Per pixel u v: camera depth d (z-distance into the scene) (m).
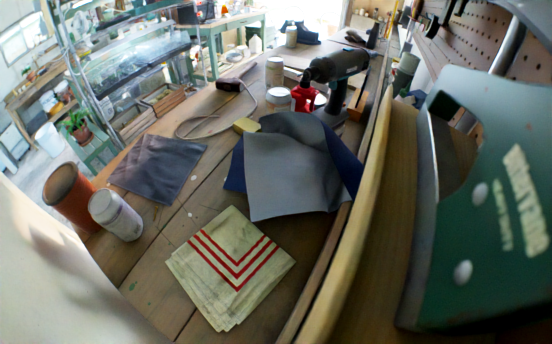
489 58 0.136
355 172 0.414
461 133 0.157
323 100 0.635
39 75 1.358
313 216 0.410
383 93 0.712
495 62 0.118
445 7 0.192
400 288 0.074
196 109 0.625
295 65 0.838
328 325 0.057
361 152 0.490
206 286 0.305
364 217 0.084
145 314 0.259
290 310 0.294
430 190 0.090
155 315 0.262
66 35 0.630
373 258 0.084
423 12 0.559
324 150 0.501
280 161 0.430
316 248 0.367
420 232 0.083
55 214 1.164
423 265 0.067
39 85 1.360
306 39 1.137
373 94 0.760
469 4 0.176
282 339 0.240
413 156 0.128
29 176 1.364
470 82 0.069
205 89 0.710
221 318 0.274
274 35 2.961
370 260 0.083
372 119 0.586
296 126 0.499
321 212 0.416
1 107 1.020
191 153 0.499
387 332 0.062
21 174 1.360
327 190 0.448
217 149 0.514
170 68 2.028
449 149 0.104
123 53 1.412
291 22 1.119
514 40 0.086
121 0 2.131
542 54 0.053
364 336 0.062
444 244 0.058
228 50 2.779
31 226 0.214
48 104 1.776
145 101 1.689
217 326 0.266
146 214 0.384
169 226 0.374
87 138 1.182
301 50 1.040
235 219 0.388
